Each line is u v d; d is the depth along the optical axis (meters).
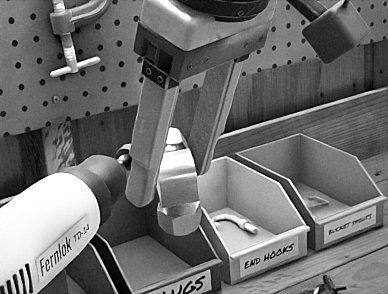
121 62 0.989
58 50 0.941
